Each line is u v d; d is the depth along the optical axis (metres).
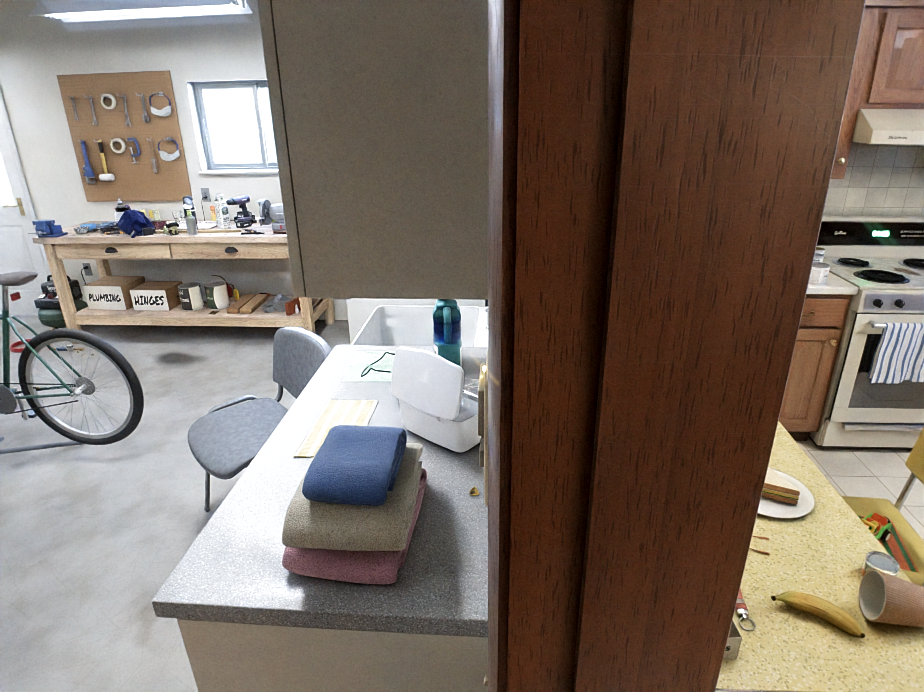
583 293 0.249
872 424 2.907
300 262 0.862
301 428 1.572
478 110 0.762
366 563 1.053
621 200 0.222
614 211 0.230
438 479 1.350
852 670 1.048
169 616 1.029
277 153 0.803
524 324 0.256
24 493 2.784
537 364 0.263
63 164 4.680
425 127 0.775
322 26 0.736
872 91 2.638
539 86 0.219
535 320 0.255
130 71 4.367
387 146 0.788
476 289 0.857
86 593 2.198
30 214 4.854
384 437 1.162
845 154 2.751
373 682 1.056
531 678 0.342
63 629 2.040
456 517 1.224
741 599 1.194
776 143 0.220
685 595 0.309
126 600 2.166
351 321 2.770
